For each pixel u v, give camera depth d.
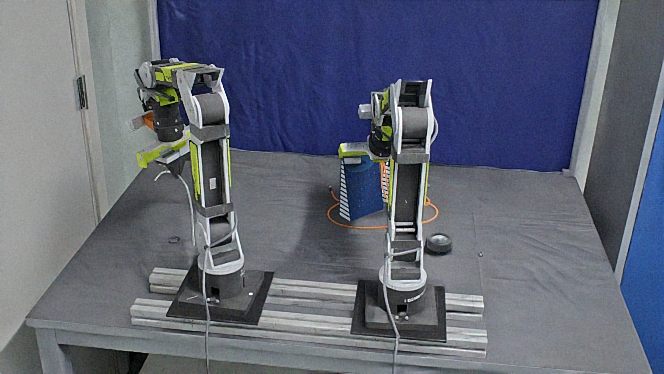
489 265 1.769
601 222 2.062
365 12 2.089
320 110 2.233
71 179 2.072
